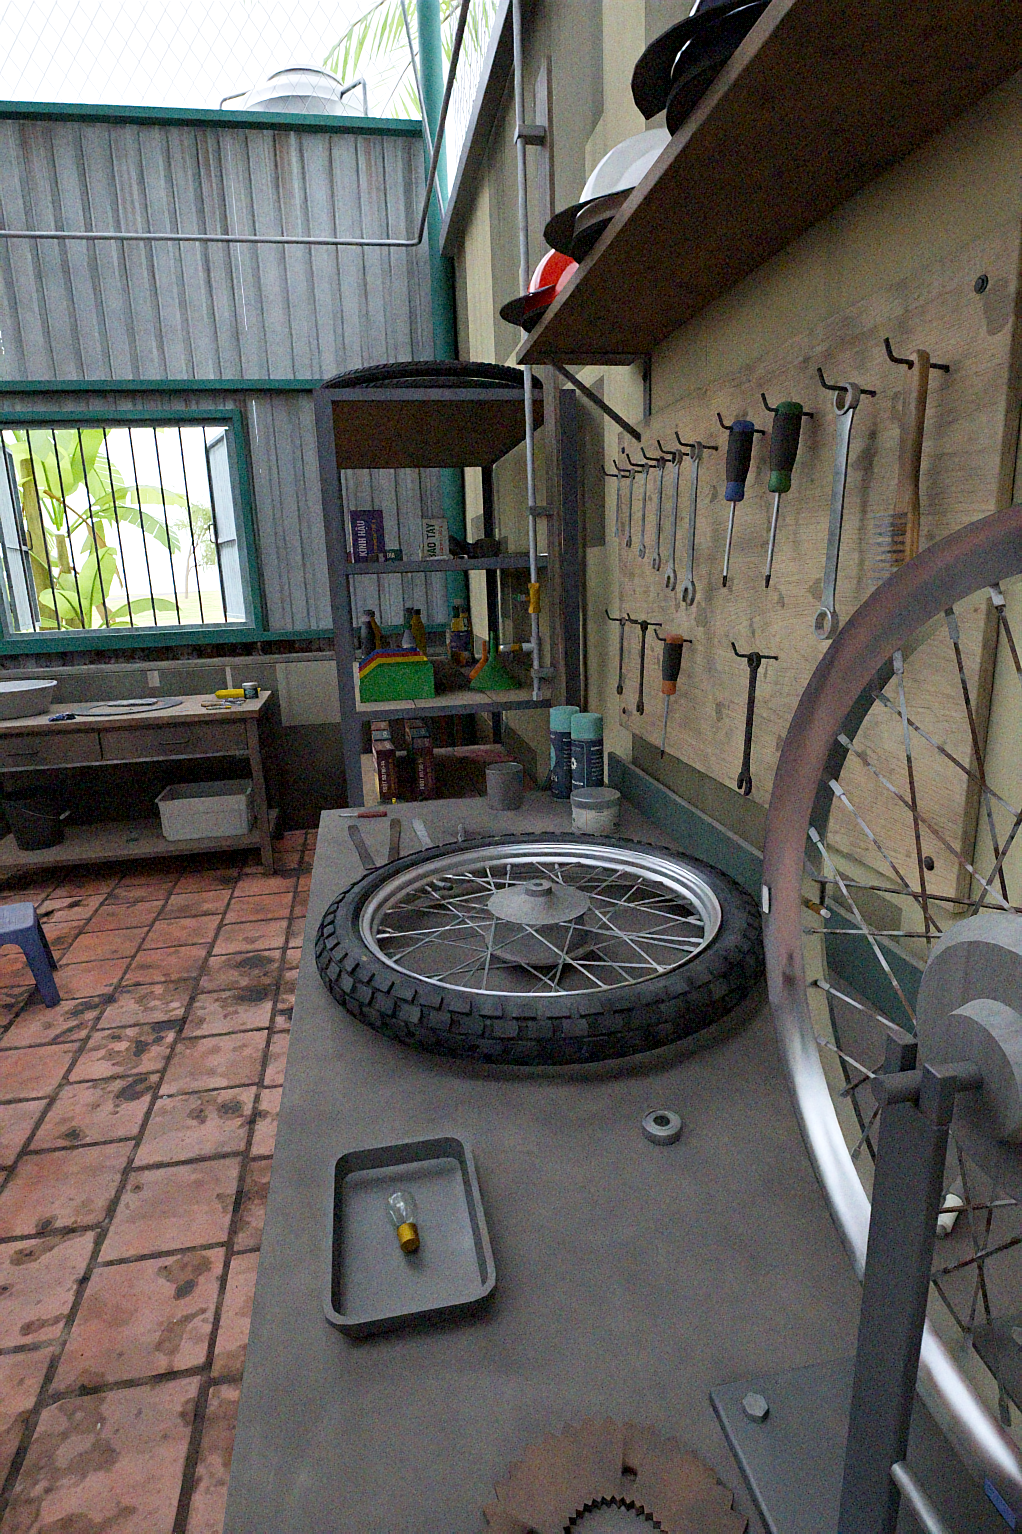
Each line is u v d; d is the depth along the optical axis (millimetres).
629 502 1497
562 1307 534
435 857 1185
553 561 1821
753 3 631
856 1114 507
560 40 1848
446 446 2554
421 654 2460
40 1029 2441
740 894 1002
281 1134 714
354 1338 517
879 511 846
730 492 1068
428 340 3928
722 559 1218
